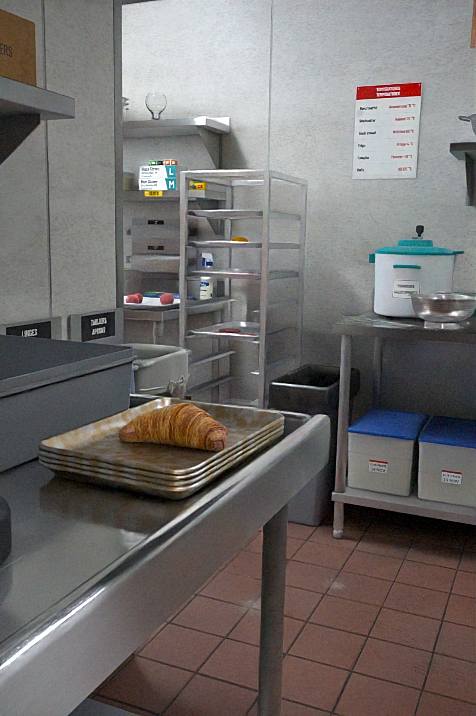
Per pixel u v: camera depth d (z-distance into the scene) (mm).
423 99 3162
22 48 1190
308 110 3379
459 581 2578
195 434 987
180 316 3116
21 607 610
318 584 2534
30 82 1214
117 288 1899
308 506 3037
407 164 3226
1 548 687
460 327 2717
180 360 1775
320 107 3354
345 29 3255
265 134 3482
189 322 3807
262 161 3509
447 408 3318
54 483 917
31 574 670
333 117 3336
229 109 3539
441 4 3076
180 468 917
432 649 2145
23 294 1562
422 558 2760
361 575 2609
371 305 3393
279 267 3554
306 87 3367
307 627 2252
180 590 702
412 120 3189
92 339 1798
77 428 1013
